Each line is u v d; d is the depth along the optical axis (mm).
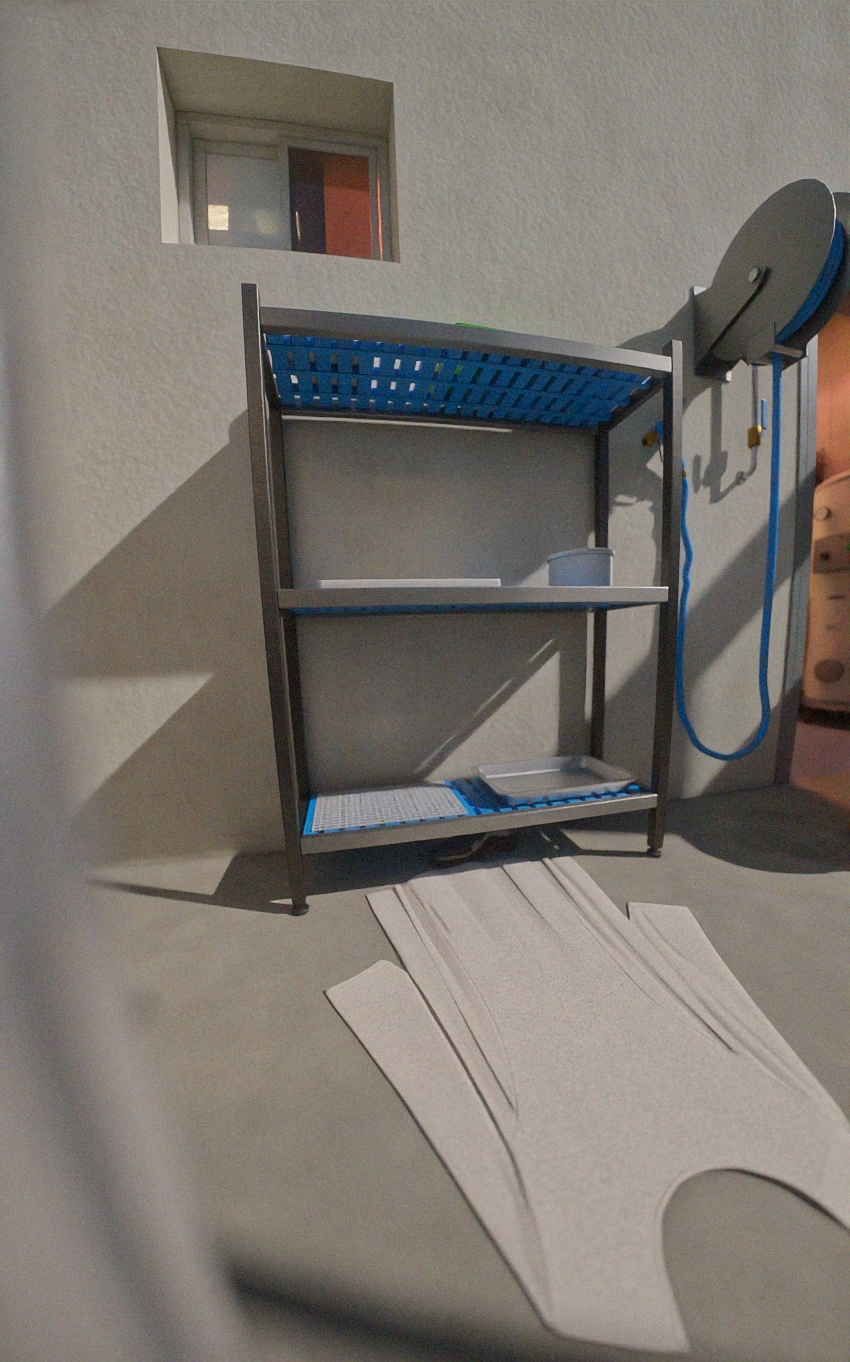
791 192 843
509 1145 417
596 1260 316
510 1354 268
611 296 1097
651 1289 293
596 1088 472
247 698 1068
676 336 1152
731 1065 482
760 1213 338
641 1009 580
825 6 1085
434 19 896
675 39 1015
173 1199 73
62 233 828
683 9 1005
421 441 1059
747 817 1215
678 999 595
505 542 1143
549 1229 342
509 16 927
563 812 944
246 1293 305
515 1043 541
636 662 1281
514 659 1199
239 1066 524
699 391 1192
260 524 731
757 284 952
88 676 984
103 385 897
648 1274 303
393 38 887
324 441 1013
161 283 887
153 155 837
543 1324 283
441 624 1141
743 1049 502
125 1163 61
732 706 1385
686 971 646
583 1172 386
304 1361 266
